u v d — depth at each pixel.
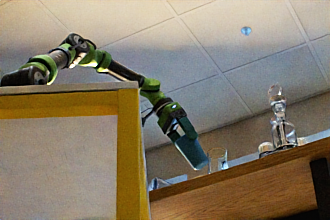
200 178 1.332
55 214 1.293
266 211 1.442
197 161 1.632
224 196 1.361
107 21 3.224
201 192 1.339
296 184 1.328
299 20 3.261
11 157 1.083
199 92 3.792
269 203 1.405
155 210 1.409
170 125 1.700
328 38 3.393
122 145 0.855
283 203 1.409
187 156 1.650
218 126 4.121
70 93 0.918
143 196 1.161
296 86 3.774
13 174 1.137
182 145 1.657
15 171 1.127
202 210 1.419
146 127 4.105
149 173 4.236
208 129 4.150
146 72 3.606
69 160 1.096
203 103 3.893
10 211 1.278
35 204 1.249
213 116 4.023
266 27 3.305
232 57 3.515
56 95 0.916
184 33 3.328
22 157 1.083
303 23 3.282
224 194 1.352
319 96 3.839
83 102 0.907
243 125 4.038
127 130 0.871
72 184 1.176
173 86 3.731
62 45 1.502
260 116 4.004
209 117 4.031
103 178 1.158
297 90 3.810
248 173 1.275
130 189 0.810
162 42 3.385
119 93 0.914
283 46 3.444
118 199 0.801
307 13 3.215
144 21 3.236
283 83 3.743
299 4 3.155
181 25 3.269
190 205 1.393
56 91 0.920
